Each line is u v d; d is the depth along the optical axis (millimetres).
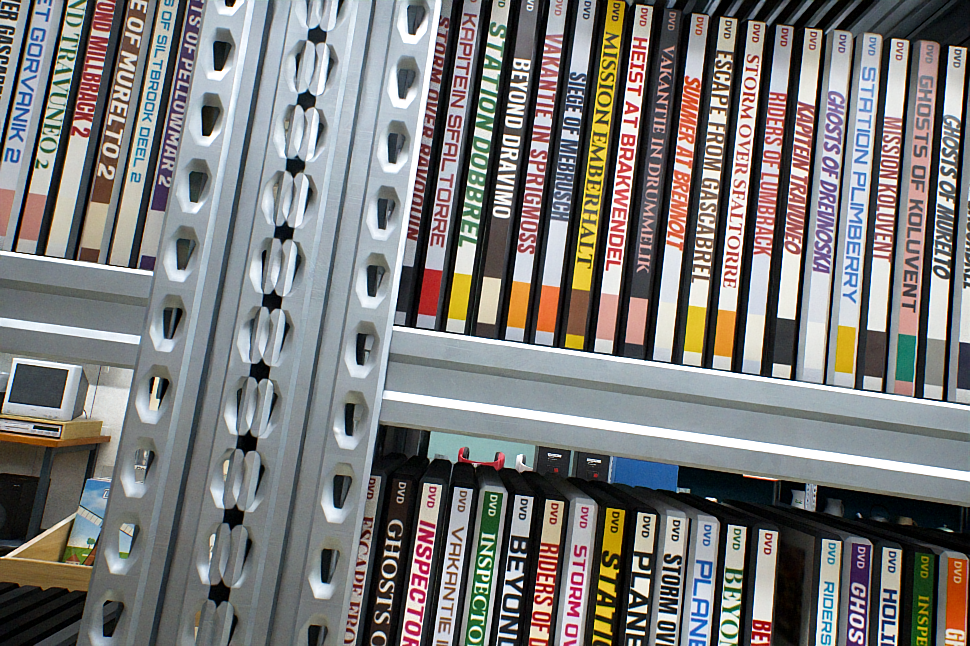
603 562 353
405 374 350
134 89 376
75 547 2181
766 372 369
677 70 386
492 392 350
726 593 354
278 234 346
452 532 352
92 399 5048
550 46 384
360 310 343
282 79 355
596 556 355
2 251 348
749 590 356
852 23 504
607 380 348
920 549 360
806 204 379
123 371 5077
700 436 349
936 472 349
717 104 383
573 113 380
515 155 376
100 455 5006
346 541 330
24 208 367
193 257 345
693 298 370
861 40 388
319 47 357
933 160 385
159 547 330
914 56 390
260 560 329
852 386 366
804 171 380
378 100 358
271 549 332
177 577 329
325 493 334
